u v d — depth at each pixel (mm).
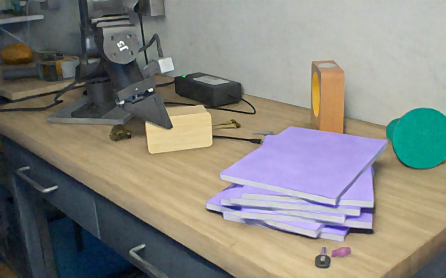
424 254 649
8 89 1553
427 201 742
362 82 1095
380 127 1057
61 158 1004
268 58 1285
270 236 673
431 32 952
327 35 1132
